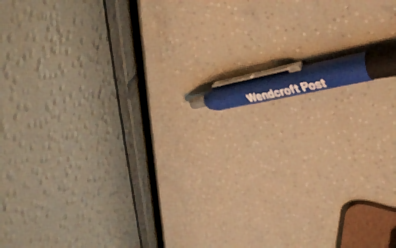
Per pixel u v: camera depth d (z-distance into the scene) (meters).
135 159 0.310
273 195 0.273
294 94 0.216
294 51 0.216
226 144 0.265
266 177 0.267
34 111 0.214
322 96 0.223
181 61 0.245
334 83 0.203
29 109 0.211
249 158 0.264
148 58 0.253
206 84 0.247
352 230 0.258
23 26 0.194
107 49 0.251
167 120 0.273
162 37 0.242
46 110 0.221
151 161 0.331
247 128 0.253
